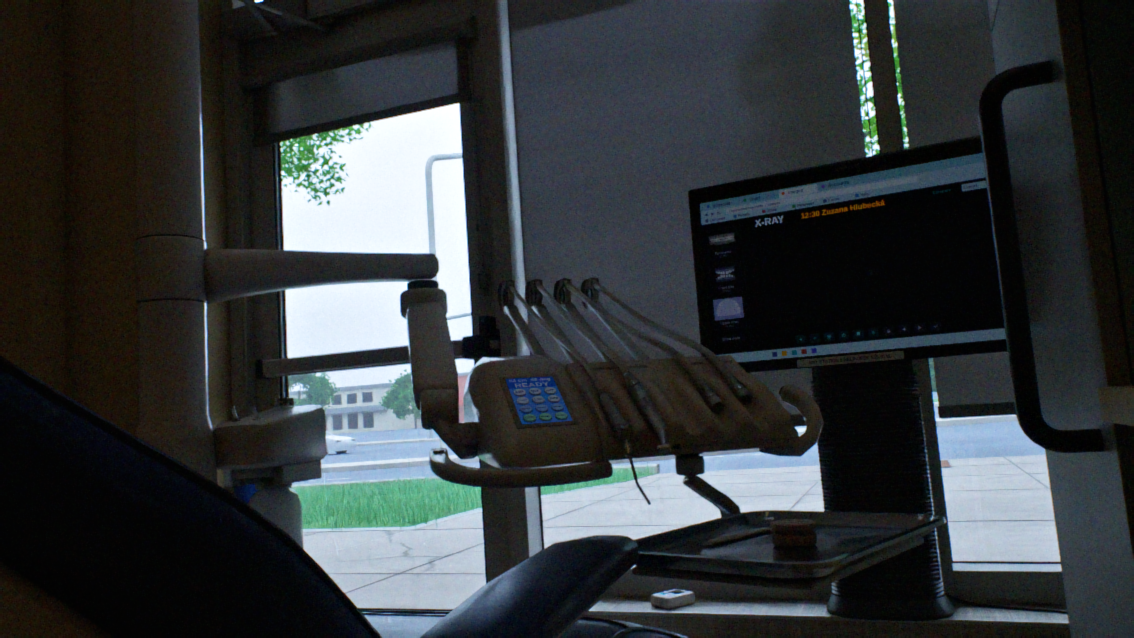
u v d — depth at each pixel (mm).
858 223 1370
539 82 2568
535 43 2584
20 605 312
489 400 1072
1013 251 854
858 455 1942
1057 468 1099
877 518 968
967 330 1288
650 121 2431
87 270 2855
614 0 2501
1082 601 1036
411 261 1471
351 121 2768
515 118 2588
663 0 2446
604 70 2495
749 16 2351
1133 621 782
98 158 2877
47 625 315
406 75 2710
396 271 1454
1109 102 784
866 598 1910
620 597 2277
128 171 2824
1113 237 775
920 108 2171
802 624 1960
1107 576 871
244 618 343
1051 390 1074
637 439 1025
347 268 1403
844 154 2230
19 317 2780
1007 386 2051
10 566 335
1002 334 1267
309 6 2829
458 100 2629
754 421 1081
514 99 2595
